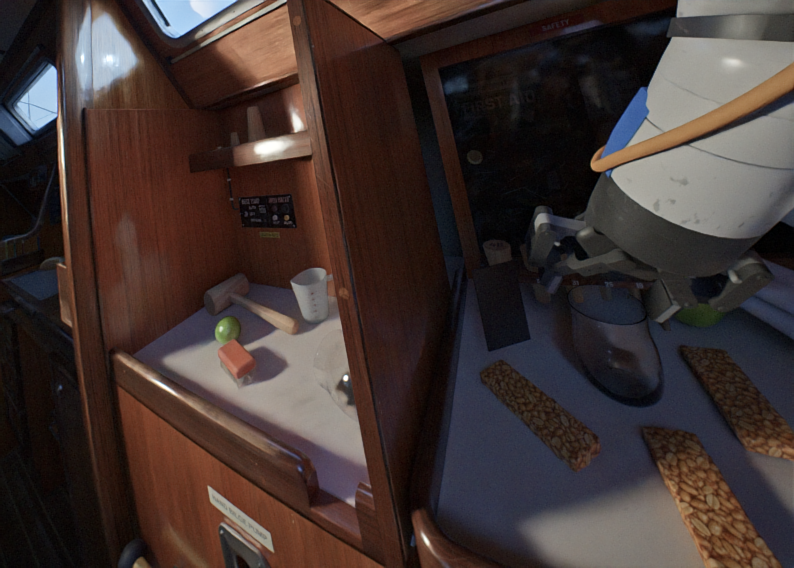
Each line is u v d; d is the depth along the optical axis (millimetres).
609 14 453
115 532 419
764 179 106
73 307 466
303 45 253
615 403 268
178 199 668
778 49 90
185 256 650
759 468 188
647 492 195
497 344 373
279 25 547
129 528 435
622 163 158
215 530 320
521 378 308
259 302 644
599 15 460
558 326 388
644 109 144
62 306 511
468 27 489
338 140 257
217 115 824
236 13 559
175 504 368
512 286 386
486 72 894
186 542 355
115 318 506
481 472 237
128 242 556
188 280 643
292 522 256
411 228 382
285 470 261
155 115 664
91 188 517
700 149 119
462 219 566
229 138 805
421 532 186
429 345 344
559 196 593
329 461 285
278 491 266
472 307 469
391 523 199
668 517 178
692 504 173
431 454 238
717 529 158
